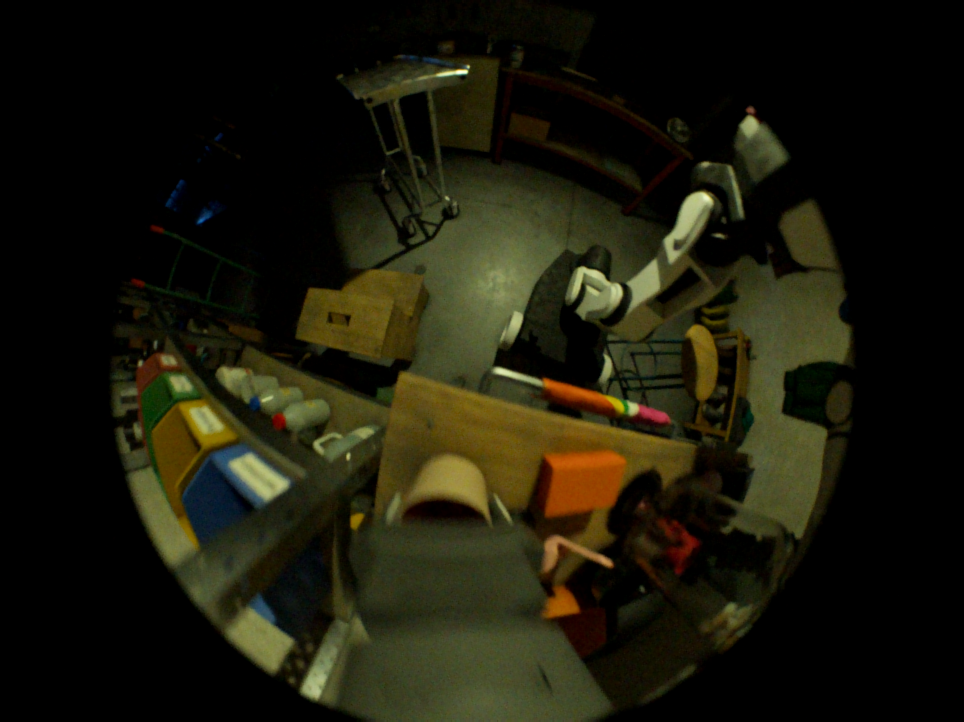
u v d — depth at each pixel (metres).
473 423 0.217
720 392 0.939
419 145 1.079
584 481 0.187
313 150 1.005
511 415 0.219
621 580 0.192
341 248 1.038
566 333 0.935
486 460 0.217
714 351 0.515
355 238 1.045
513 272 1.099
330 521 0.160
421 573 0.061
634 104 0.336
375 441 0.308
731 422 0.711
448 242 1.080
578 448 0.223
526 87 0.999
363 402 0.537
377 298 0.622
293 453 0.177
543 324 0.920
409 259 1.065
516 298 1.097
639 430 0.917
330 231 1.032
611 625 0.127
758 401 0.620
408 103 1.079
